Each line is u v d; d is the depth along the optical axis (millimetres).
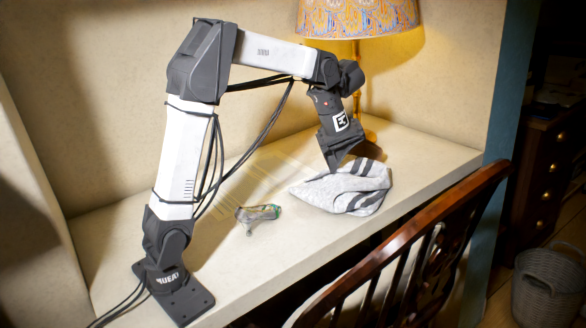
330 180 874
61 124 838
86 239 833
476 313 1406
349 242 789
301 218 831
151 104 941
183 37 935
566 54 2023
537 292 1292
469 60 972
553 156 1544
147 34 884
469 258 1199
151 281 647
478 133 1020
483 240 1220
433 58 1055
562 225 1907
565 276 1408
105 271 735
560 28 2181
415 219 496
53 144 841
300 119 1242
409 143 1107
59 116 831
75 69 821
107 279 715
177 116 574
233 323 754
